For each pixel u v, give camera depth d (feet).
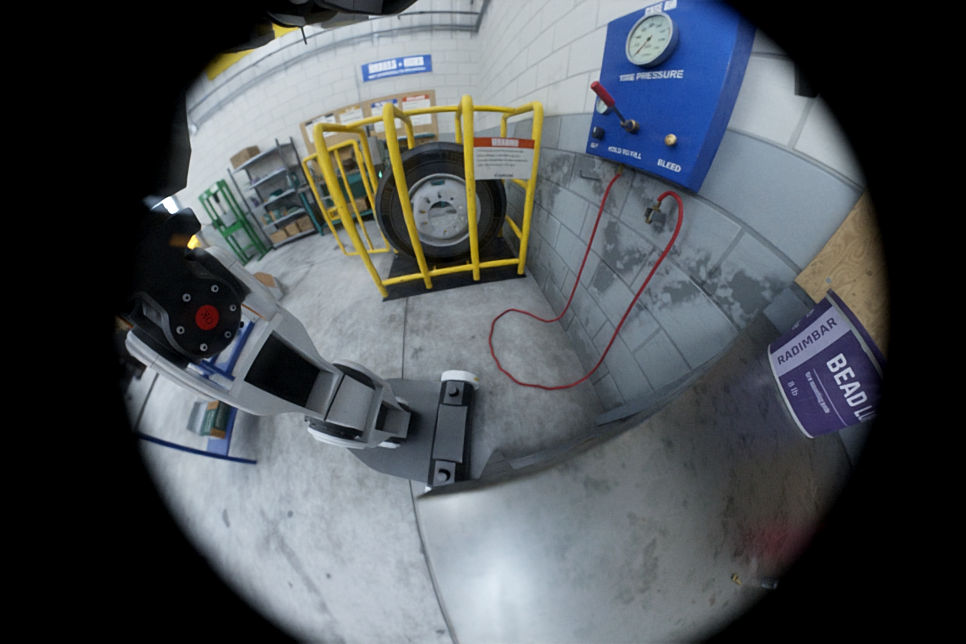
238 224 4.773
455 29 3.104
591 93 1.477
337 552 1.062
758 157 0.411
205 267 0.229
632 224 1.841
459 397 2.473
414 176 3.275
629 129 1.088
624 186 1.757
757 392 0.349
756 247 0.671
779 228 0.466
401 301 4.539
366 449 1.946
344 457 2.153
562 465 0.310
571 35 1.044
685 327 1.445
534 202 4.189
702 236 1.094
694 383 0.411
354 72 3.426
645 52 0.491
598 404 3.061
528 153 2.768
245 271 0.413
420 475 1.848
